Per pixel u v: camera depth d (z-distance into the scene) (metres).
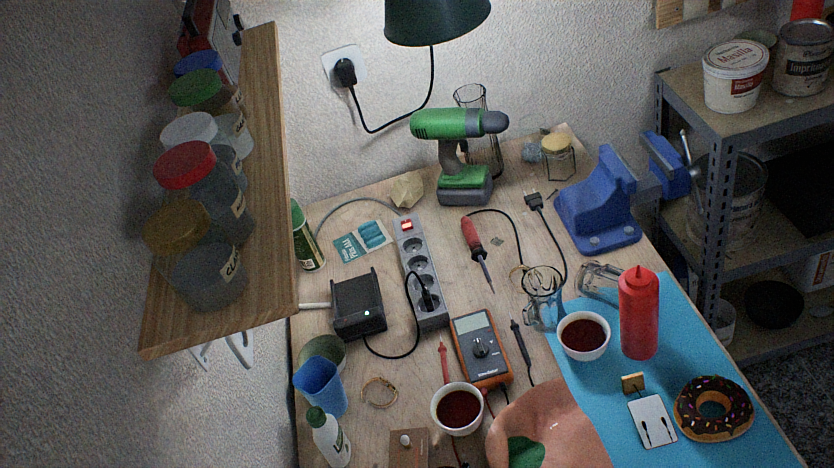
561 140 1.296
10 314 0.489
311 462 1.015
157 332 0.668
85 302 0.595
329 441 0.942
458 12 0.895
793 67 1.254
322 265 1.327
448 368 1.077
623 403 0.956
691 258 1.592
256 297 0.669
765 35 1.397
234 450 0.827
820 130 1.695
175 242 0.596
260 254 0.716
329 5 1.244
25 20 0.646
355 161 1.490
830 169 1.631
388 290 1.237
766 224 1.598
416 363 1.100
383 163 1.508
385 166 1.514
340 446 0.967
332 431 0.948
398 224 1.305
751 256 1.542
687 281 1.837
